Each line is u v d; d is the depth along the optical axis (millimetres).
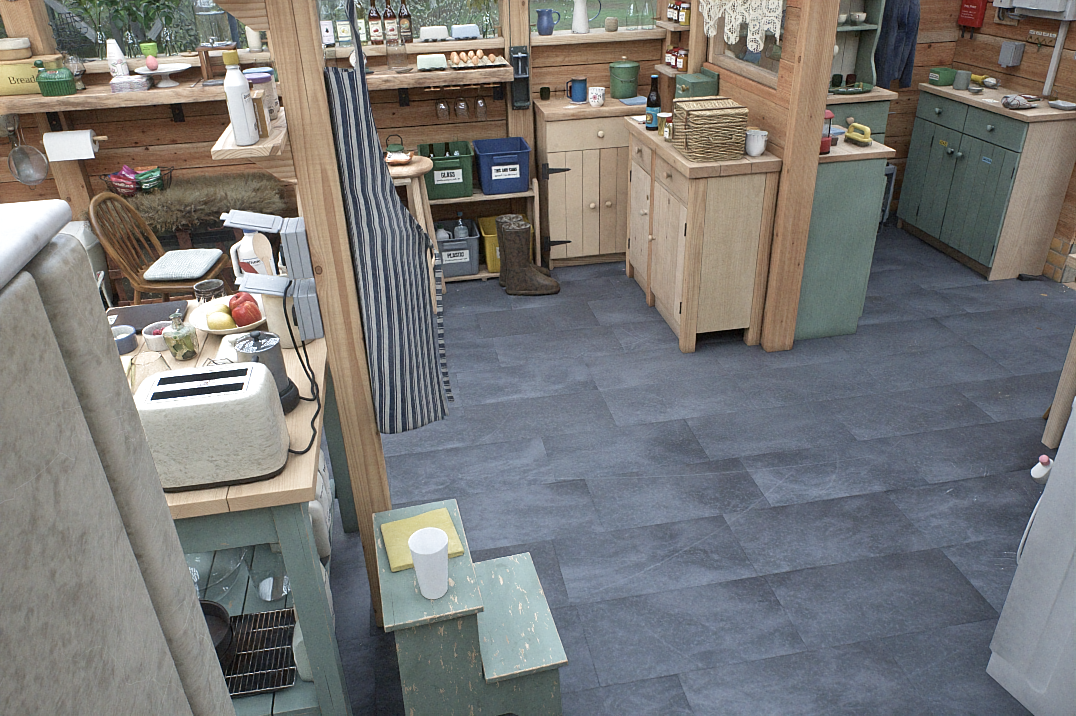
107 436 389
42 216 346
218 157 1533
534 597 2141
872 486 2878
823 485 2893
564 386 3563
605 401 3444
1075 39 4056
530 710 2042
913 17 4622
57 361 339
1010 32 4476
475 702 1977
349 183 1744
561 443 3178
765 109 3517
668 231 3796
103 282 4273
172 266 3650
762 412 3326
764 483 2914
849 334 3905
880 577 2487
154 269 3630
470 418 3360
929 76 4703
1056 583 1903
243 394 1501
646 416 3328
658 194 3882
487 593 2160
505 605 2120
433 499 2897
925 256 4736
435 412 2092
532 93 4608
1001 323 3954
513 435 3239
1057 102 4122
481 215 4900
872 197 3571
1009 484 2862
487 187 4390
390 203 1808
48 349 332
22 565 292
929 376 3534
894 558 2558
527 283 4390
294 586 1711
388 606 1810
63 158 4081
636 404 3412
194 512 1537
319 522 2295
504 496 2899
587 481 2959
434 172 4295
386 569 1914
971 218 4453
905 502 2795
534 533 2719
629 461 3059
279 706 1914
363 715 2115
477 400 3484
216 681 509
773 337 3737
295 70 1617
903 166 5241
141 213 4087
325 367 1986
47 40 4065
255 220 1784
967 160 4432
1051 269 4381
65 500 332
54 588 314
